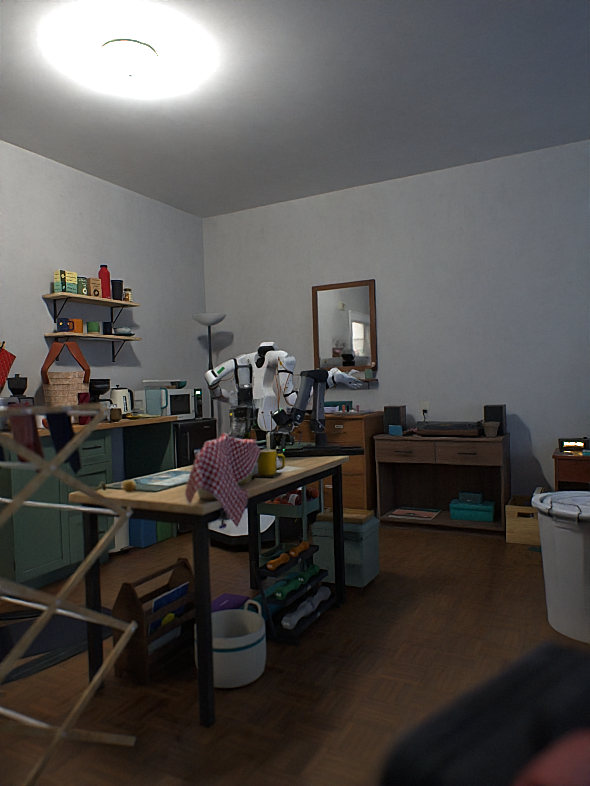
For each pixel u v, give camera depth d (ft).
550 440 13.204
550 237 13.062
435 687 6.741
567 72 9.779
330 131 11.790
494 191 13.602
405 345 14.756
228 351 17.376
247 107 10.645
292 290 16.264
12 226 11.872
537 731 2.209
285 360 12.877
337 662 7.415
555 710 2.228
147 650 6.990
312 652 7.710
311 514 15.674
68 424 5.840
